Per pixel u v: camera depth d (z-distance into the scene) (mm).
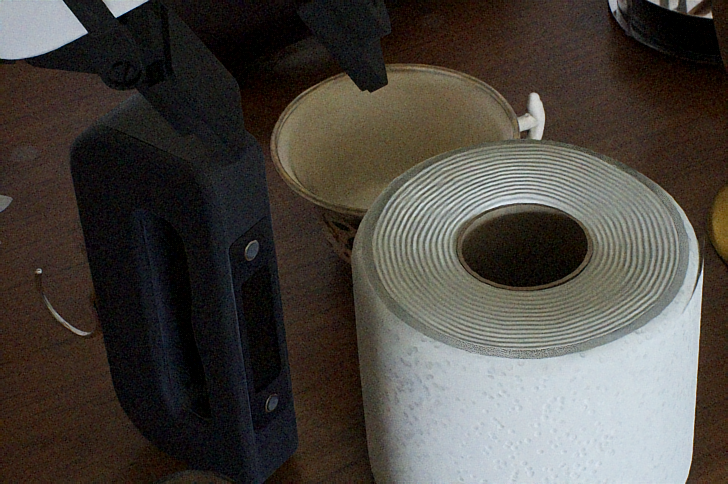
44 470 709
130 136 620
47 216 820
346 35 533
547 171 664
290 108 769
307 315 763
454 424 620
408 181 665
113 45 527
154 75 538
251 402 664
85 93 886
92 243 661
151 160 613
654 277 624
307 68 889
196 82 550
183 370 690
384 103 787
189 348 689
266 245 638
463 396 610
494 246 663
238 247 626
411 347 611
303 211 812
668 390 627
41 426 726
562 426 612
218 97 560
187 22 848
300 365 742
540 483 627
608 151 829
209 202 607
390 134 791
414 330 611
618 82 866
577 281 624
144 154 615
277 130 759
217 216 612
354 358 743
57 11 498
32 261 798
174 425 693
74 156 639
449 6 920
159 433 703
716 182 809
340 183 790
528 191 657
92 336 722
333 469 700
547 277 672
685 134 835
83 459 712
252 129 857
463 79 779
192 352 691
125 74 537
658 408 627
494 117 765
